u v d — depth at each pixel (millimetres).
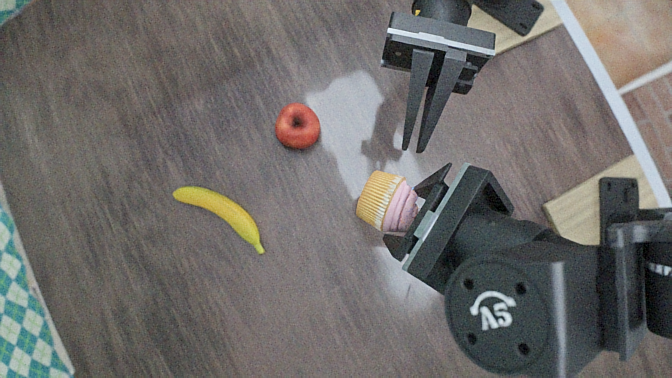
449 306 197
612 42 1604
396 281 605
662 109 1080
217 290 600
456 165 622
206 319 596
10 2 610
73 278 598
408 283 605
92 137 618
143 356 589
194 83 628
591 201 603
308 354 593
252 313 598
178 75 629
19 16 637
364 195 365
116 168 614
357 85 631
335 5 643
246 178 616
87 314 593
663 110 1078
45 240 602
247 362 591
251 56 633
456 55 325
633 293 180
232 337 594
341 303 601
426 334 598
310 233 609
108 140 618
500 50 623
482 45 327
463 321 190
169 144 619
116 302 596
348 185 617
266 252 606
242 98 627
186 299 598
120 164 615
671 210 466
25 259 841
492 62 638
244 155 619
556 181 622
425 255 277
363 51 636
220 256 604
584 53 645
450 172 621
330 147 622
